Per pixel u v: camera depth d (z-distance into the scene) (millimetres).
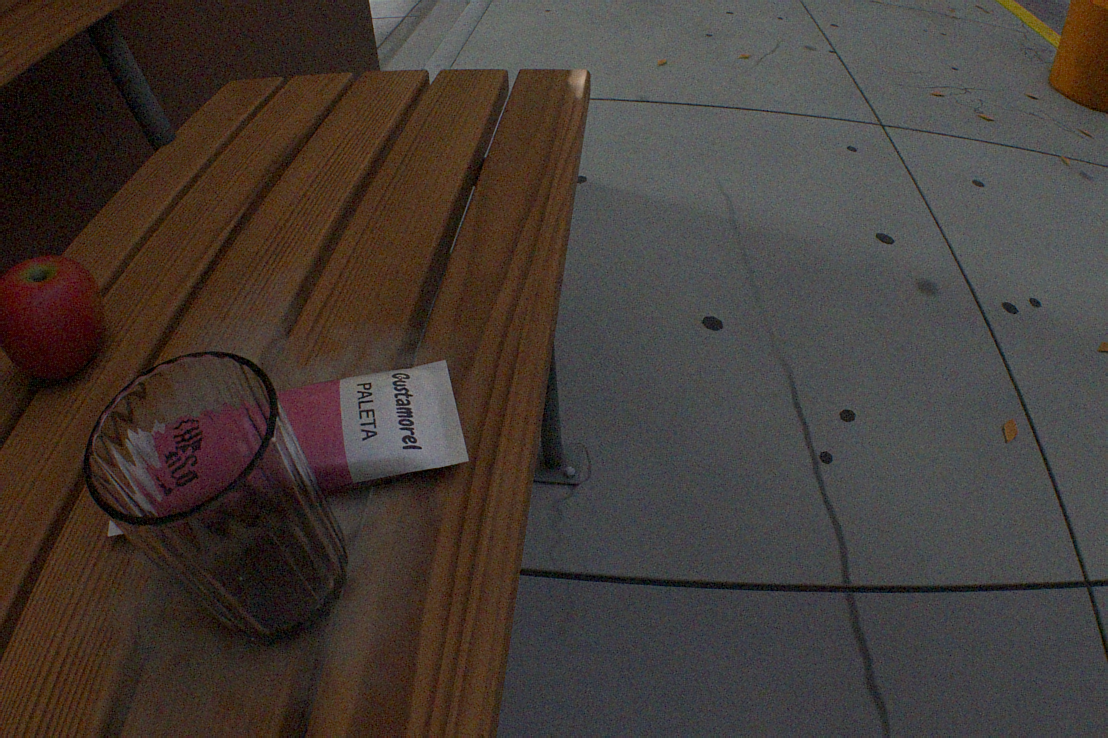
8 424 318
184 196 482
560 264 395
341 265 396
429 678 231
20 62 346
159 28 601
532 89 559
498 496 285
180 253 413
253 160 495
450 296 373
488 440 305
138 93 489
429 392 312
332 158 487
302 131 525
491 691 229
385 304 370
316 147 501
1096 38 1542
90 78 515
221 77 738
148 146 622
